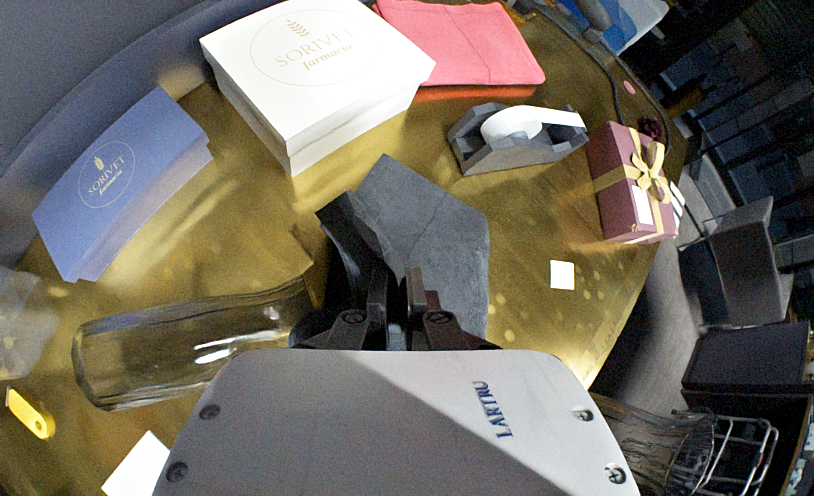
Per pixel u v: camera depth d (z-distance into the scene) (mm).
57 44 122
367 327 111
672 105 1970
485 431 56
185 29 216
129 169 216
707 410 1340
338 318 116
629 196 340
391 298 153
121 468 196
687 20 1547
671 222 354
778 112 994
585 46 485
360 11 273
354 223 148
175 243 264
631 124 470
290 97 234
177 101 289
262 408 62
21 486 132
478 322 294
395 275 147
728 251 1369
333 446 53
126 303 239
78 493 167
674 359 1581
